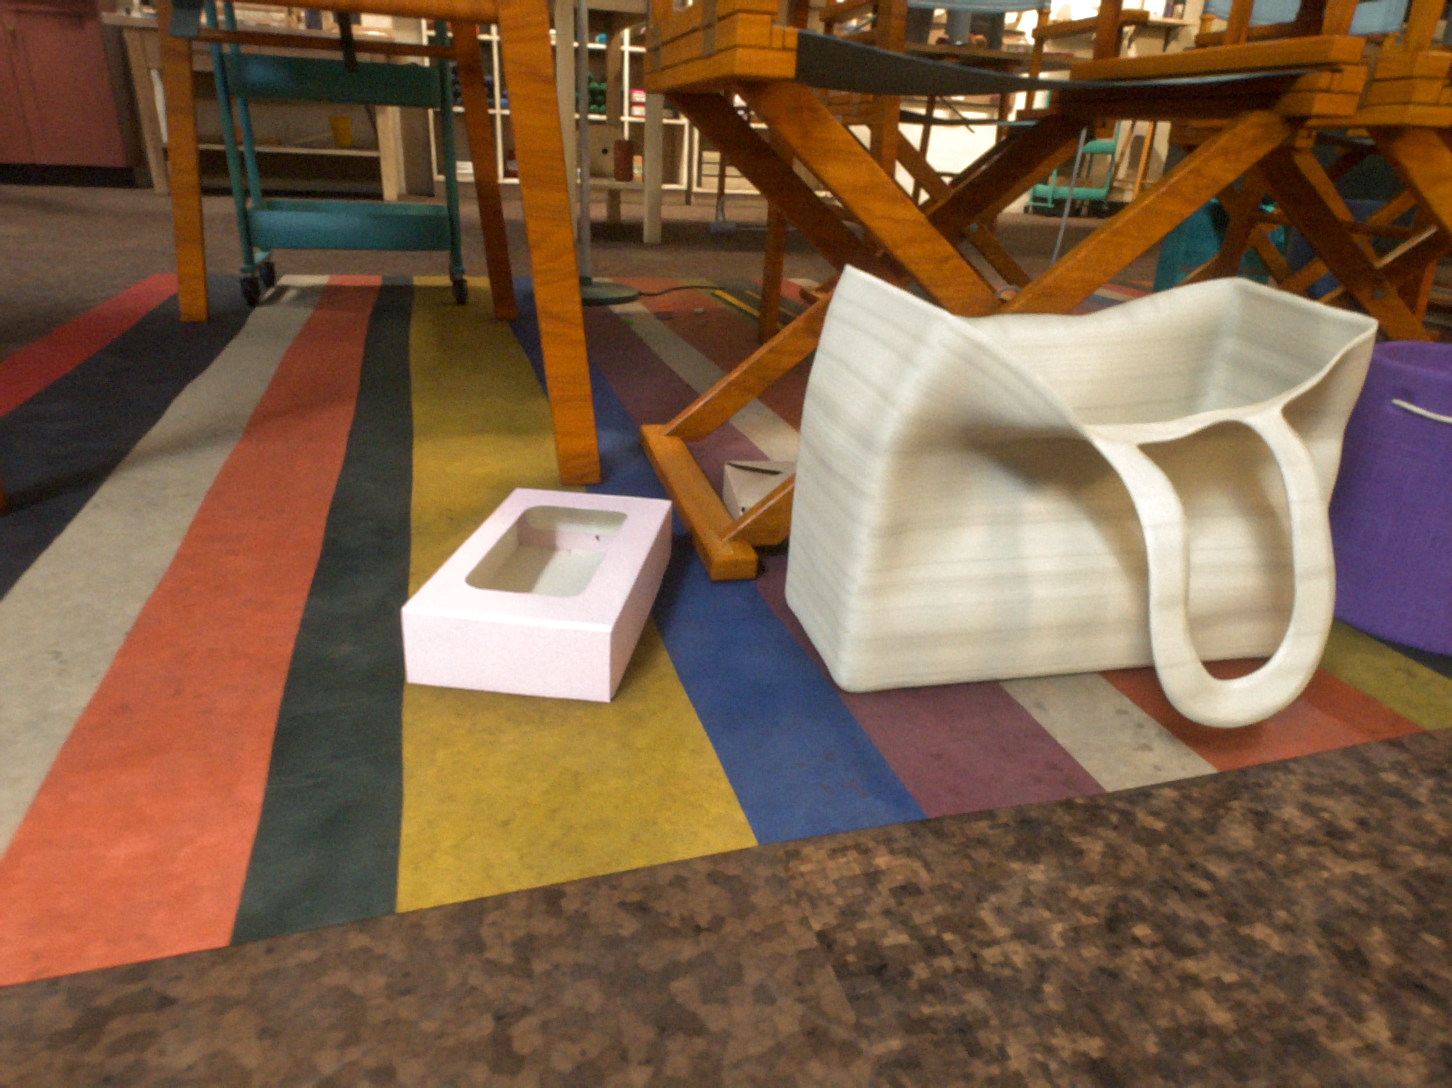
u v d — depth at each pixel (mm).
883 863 520
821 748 616
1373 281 1277
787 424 1322
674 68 874
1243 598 721
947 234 1139
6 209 3469
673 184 5557
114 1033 402
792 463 1003
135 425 1175
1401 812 583
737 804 560
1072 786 592
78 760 568
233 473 1035
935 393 589
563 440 1025
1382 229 1730
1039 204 6218
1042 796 581
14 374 1368
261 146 4543
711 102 994
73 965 432
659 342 1805
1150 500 550
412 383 1430
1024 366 573
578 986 436
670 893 492
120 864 492
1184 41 6282
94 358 1477
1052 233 4871
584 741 611
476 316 1961
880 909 488
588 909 479
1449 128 1180
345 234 1953
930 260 824
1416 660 768
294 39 1647
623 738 616
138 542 858
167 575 800
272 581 799
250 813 532
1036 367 754
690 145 5419
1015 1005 437
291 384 1391
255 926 458
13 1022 405
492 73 5044
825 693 678
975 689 693
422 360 1573
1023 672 702
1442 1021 440
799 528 752
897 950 464
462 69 1739
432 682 660
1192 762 622
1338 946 480
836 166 772
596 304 2155
